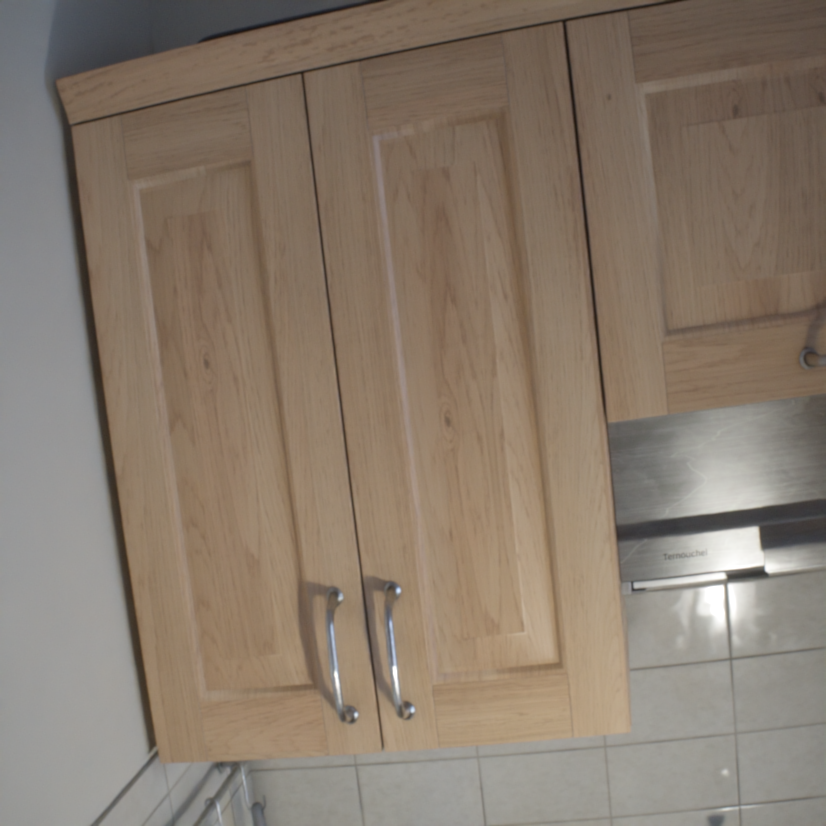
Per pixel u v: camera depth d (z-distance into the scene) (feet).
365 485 4.122
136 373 4.247
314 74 3.978
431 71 3.898
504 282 3.953
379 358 4.055
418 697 4.181
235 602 4.283
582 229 3.862
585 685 4.051
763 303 3.792
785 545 3.869
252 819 5.505
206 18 5.166
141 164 4.145
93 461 4.281
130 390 4.260
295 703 4.281
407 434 4.080
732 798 5.094
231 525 4.248
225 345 4.167
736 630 5.000
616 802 5.205
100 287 4.234
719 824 5.121
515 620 4.077
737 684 5.028
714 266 3.794
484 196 3.923
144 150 4.136
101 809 4.036
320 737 4.279
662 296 3.850
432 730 4.186
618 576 4.047
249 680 4.333
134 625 4.493
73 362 4.191
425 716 4.184
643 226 3.821
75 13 4.426
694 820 5.142
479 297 3.964
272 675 4.308
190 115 4.086
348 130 3.979
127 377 4.256
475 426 4.021
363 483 4.123
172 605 4.333
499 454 4.016
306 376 4.116
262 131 4.040
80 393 4.226
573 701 4.067
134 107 4.122
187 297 4.174
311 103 3.993
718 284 3.799
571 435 3.954
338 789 5.471
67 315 4.175
